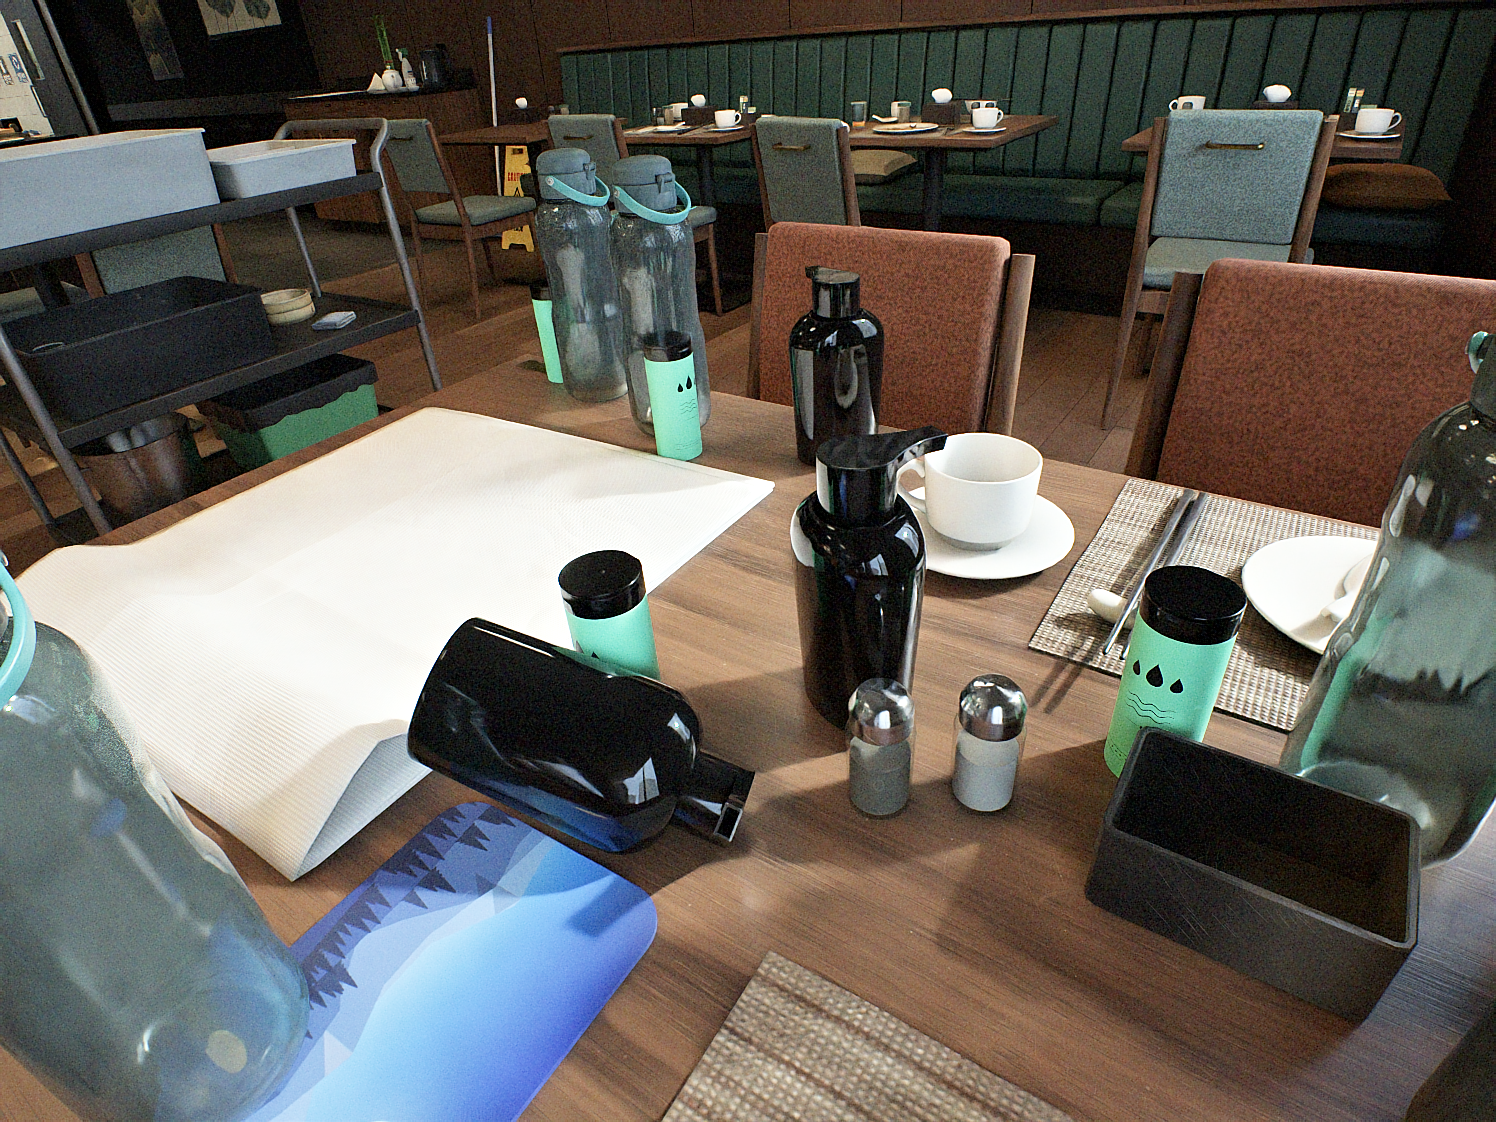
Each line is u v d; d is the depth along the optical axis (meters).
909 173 3.902
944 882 0.392
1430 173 2.711
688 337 0.746
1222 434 0.871
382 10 5.554
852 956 0.364
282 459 0.861
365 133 5.649
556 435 0.850
